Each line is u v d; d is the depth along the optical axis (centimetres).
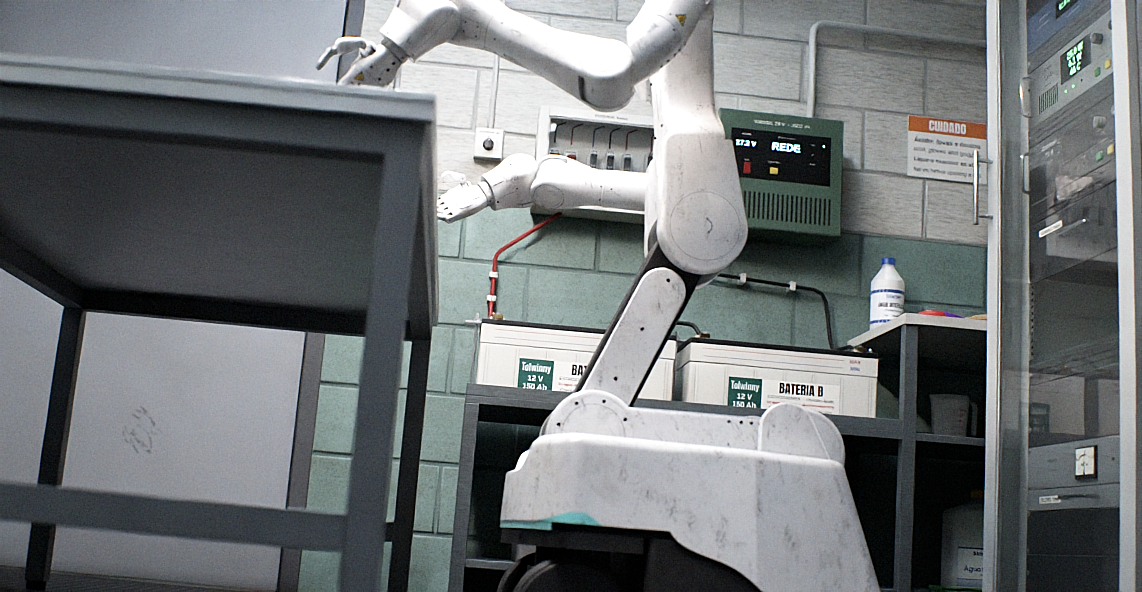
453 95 365.1
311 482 340.4
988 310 263.4
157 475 337.2
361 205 185.7
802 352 321.5
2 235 224.6
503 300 354.7
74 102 142.6
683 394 323.0
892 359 360.9
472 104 365.1
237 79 143.8
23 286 343.8
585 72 193.5
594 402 205.3
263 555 335.5
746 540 187.5
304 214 193.8
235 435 341.0
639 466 187.8
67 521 133.7
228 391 343.2
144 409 340.3
